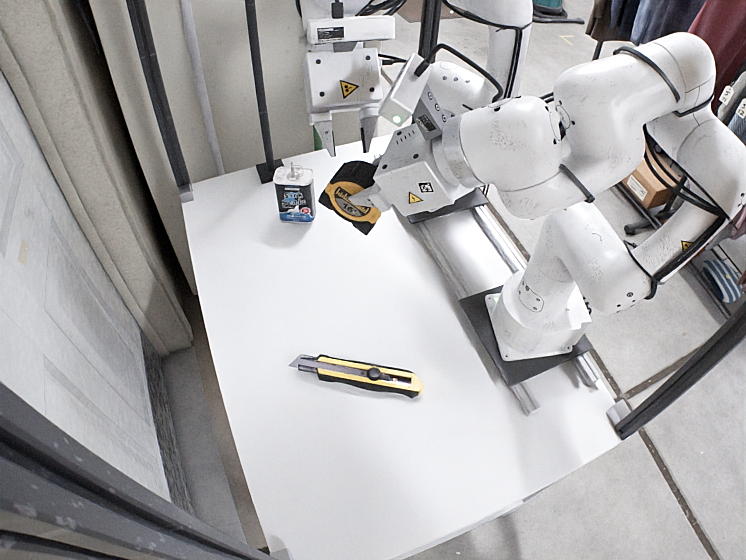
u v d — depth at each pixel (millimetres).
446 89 772
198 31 959
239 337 803
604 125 414
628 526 1224
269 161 1017
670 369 1565
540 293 678
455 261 917
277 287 868
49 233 802
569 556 1182
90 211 1006
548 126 413
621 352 1602
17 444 90
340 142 1391
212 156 1192
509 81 672
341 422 720
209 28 965
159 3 864
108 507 133
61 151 856
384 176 496
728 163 408
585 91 408
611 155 426
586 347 779
